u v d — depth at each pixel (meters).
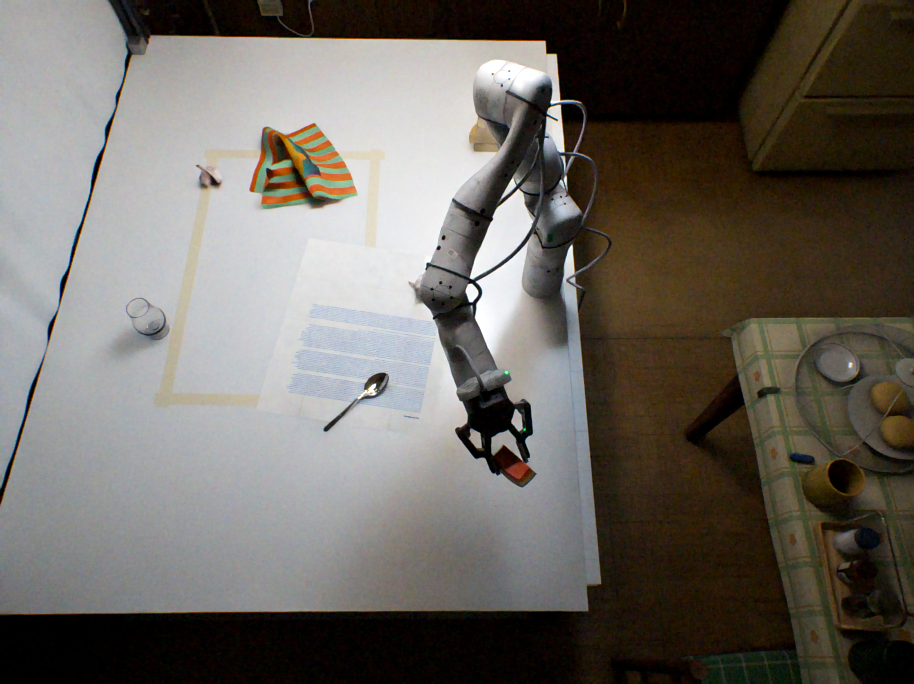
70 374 1.549
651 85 2.693
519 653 2.015
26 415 1.656
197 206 1.756
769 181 2.790
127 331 1.598
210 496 1.435
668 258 2.621
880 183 2.794
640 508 2.204
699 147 2.863
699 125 2.915
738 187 2.775
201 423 1.504
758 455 1.632
